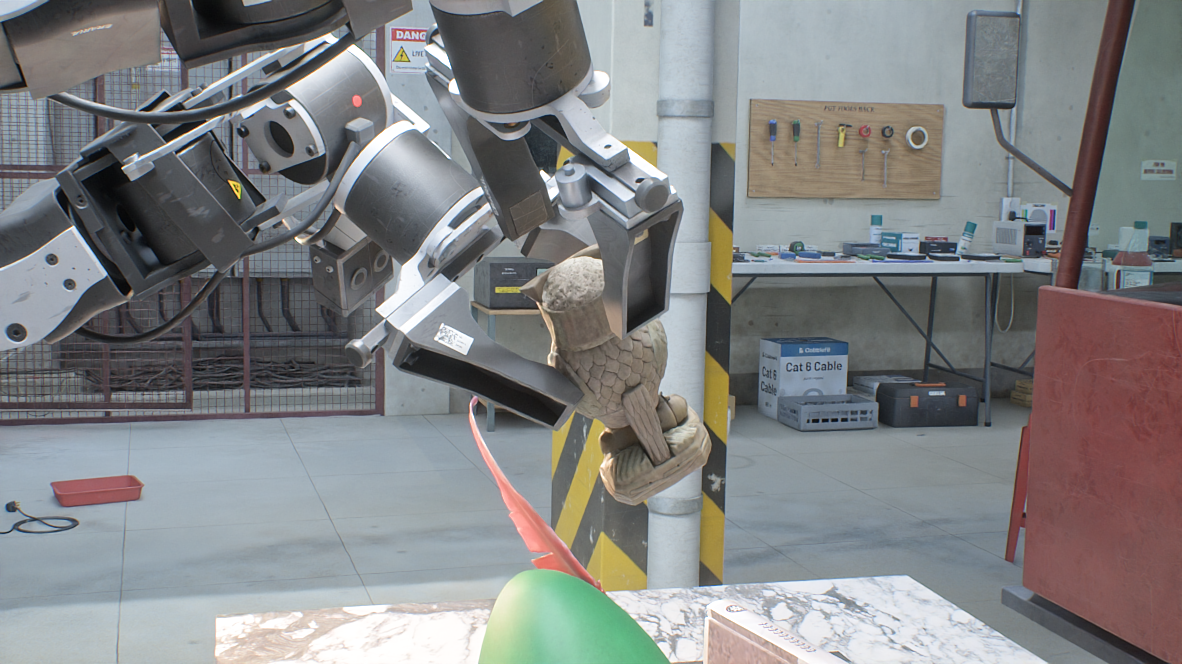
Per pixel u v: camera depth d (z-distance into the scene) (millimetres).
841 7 6836
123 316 7680
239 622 1416
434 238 669
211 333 7728
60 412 6398
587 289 651
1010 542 4270
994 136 7126
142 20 465
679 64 2825
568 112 554
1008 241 6826
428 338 650
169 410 6033
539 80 553
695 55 2823
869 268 6206
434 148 698
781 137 6811
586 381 667
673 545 2932
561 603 1100
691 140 2841
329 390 6746
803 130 6836
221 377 7354
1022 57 7117
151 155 670
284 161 707
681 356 2887
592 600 1114
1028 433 4217
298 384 7075
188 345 6035
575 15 556
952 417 6469
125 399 6029
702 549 3076
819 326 6995
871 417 6401
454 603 1488
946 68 7016
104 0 449
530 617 1096
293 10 493
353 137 695
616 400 675
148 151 687
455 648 1352
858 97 6912
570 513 3264
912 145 6939
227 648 1342
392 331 654
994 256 6508
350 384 7206
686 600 1513
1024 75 7131
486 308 6171
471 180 695
